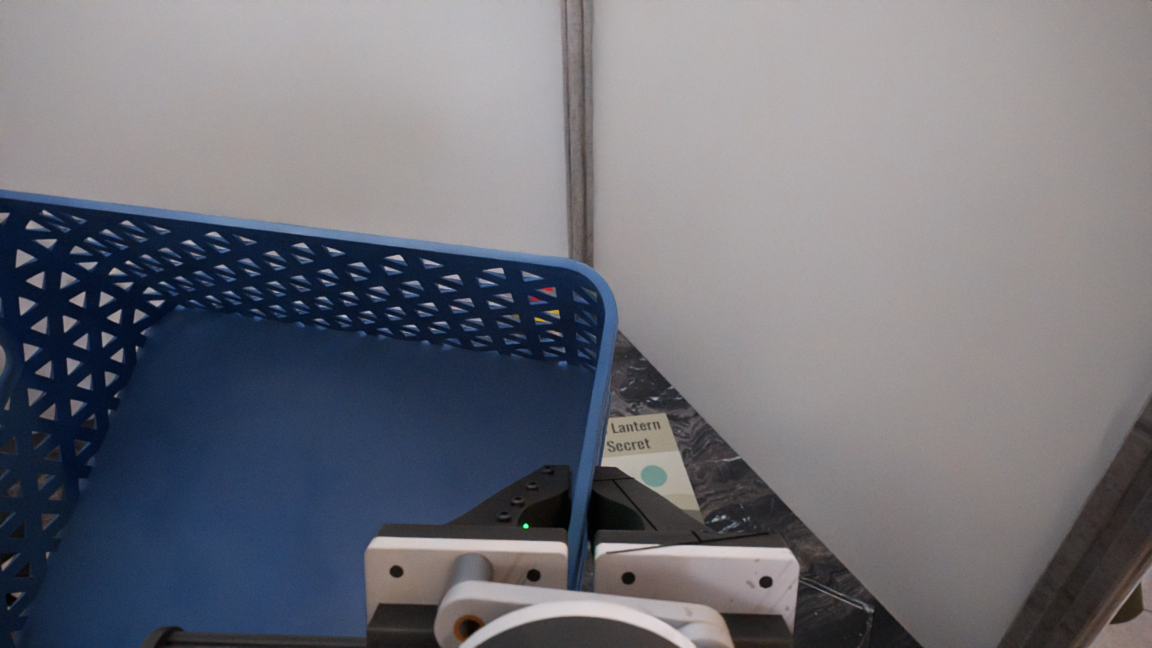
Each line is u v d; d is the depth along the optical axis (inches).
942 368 16.72
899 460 18.88
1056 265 13.47
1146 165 11.62
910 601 19.86
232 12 24.96
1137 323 12.35
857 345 19.33
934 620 19.12
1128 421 12.91
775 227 21.51
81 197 25.81
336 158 29.27
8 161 24.25
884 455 19.39
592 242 36.32
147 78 24.83
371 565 5.10
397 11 27.41
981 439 16.15
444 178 31.94
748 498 25.20
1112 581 12.84
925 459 17.97
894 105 16.15
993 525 16.43
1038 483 15.02
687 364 29.54
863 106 17.03
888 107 16.33
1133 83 11.50
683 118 25.01
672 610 4.47
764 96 20.47
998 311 14.91
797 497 24.06
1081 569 13.64
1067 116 12.61
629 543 5.23
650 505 6.84
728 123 22.50
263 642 4.97
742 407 26.09
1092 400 13.46
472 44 29.39
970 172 14.73
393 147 30.13
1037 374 14.41
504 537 5.27
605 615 4.02
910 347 17.51
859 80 16.95
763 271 22.68
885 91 16.30
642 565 5.08
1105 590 13.01
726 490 25.58
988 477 16.23
